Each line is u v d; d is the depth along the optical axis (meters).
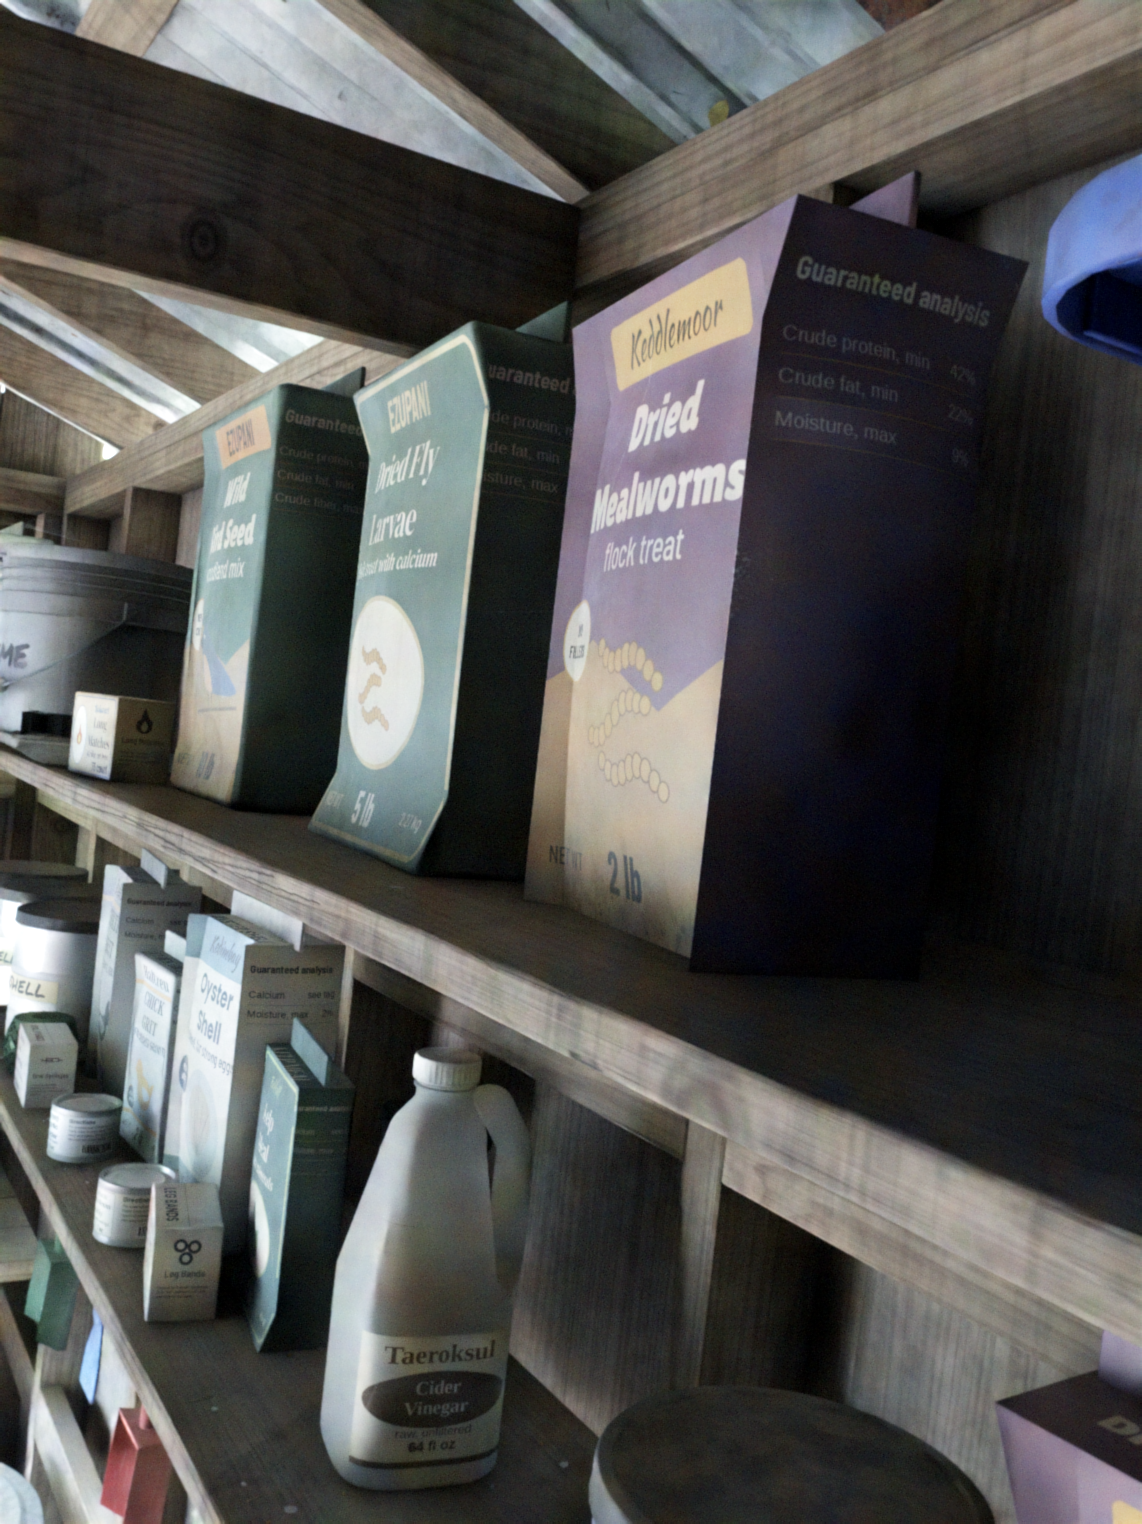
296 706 0.964
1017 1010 0.482
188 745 1.120
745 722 0.483
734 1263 0.839
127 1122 1.402
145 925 1.479
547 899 0.637
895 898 0.513
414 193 1.000
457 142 1.378
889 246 0.482
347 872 0.675
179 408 2.615
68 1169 1.297
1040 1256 0.265
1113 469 0.735
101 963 1.598
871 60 0.794
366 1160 1.366
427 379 0.745
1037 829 0.759
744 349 0.511
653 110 1.215
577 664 0.624
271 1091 1.038
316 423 0.957
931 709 0.509
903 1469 0.570
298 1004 1.144
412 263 1.003
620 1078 0.394
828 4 1.016
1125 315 0.315
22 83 0.863
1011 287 0.505
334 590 0.965
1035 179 0.785
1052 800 0.752
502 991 0.458
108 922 1.596
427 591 0.723
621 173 1.151
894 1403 0.814
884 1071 0.361
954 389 0.506
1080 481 0.753
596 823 0.591
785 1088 0.334
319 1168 0.982
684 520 0.528
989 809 0.789
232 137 0.931
